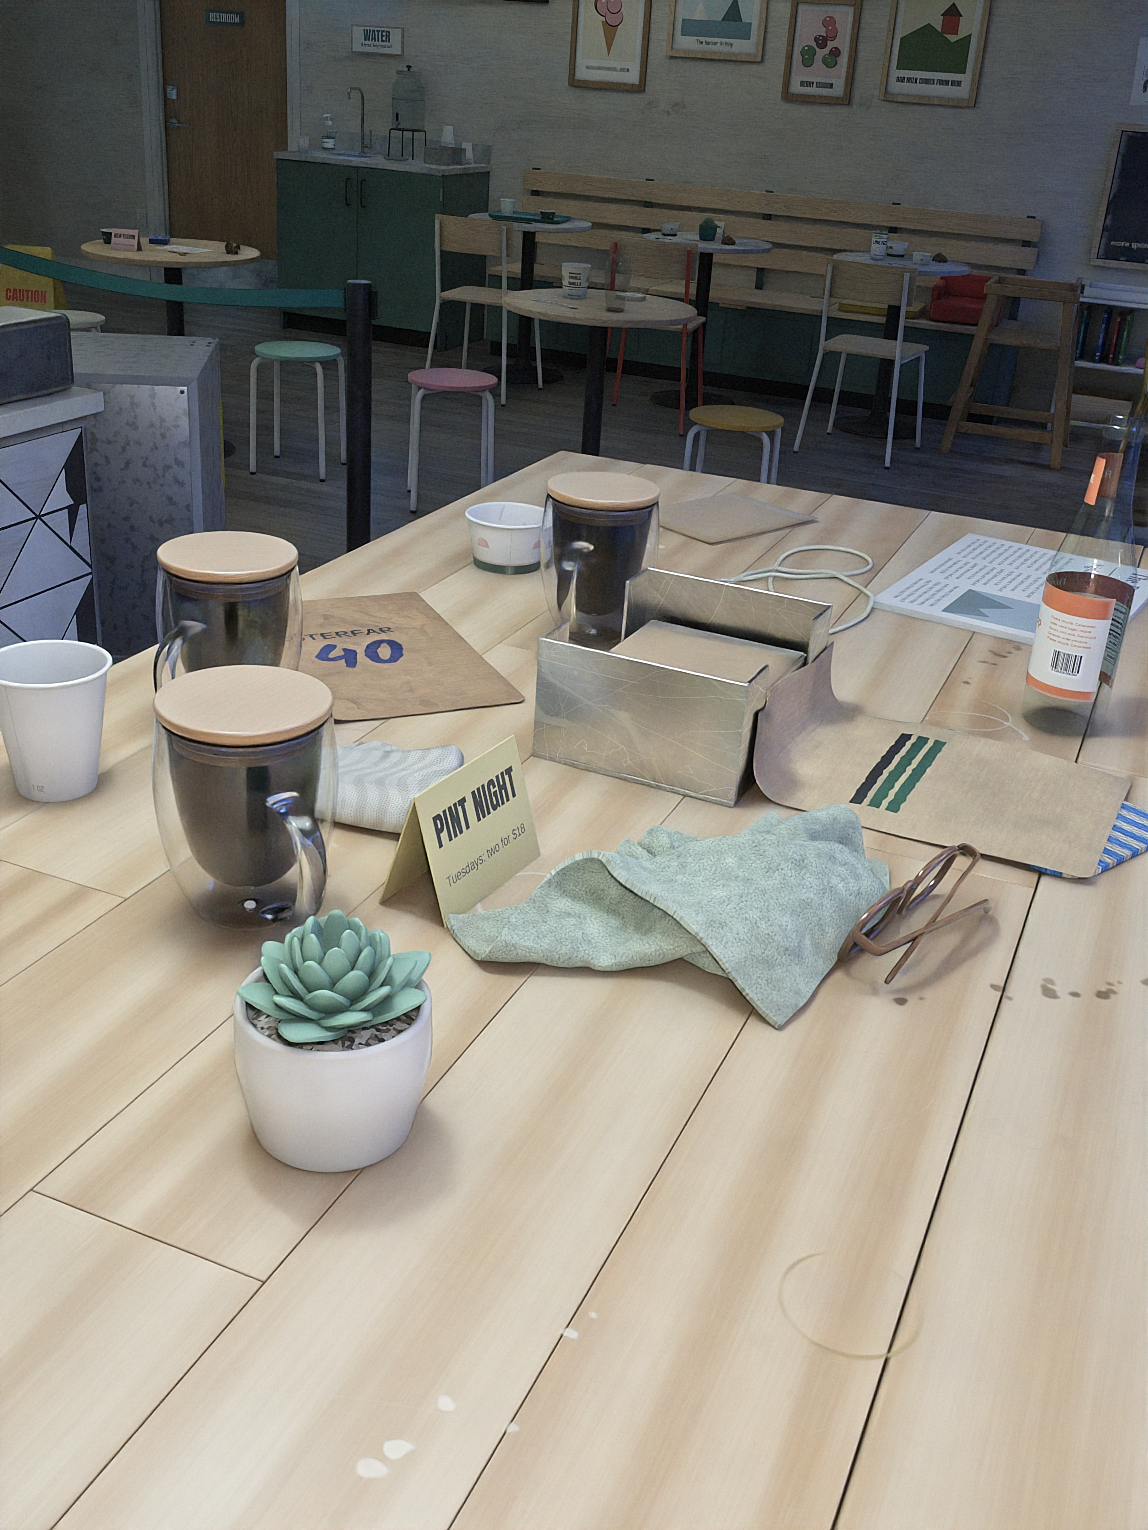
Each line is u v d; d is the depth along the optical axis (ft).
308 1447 1.672
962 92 23.415
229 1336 1.807
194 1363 1.770
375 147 27.485
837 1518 1.642
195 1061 2.283
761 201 25.035
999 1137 2.239
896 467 20.948
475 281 27.276
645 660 3.481
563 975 2.559
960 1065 2.396
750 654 3.558
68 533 8.662
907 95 23.705
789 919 2.559
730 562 4.741
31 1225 1.952
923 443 22.431
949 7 23.061
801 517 5.234
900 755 3.422
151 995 2.431
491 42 26.074
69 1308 1.830
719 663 3.492
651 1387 1.777
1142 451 22.876
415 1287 1.896
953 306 23.345
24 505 8.291
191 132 29.257
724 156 25.221
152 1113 2.168
